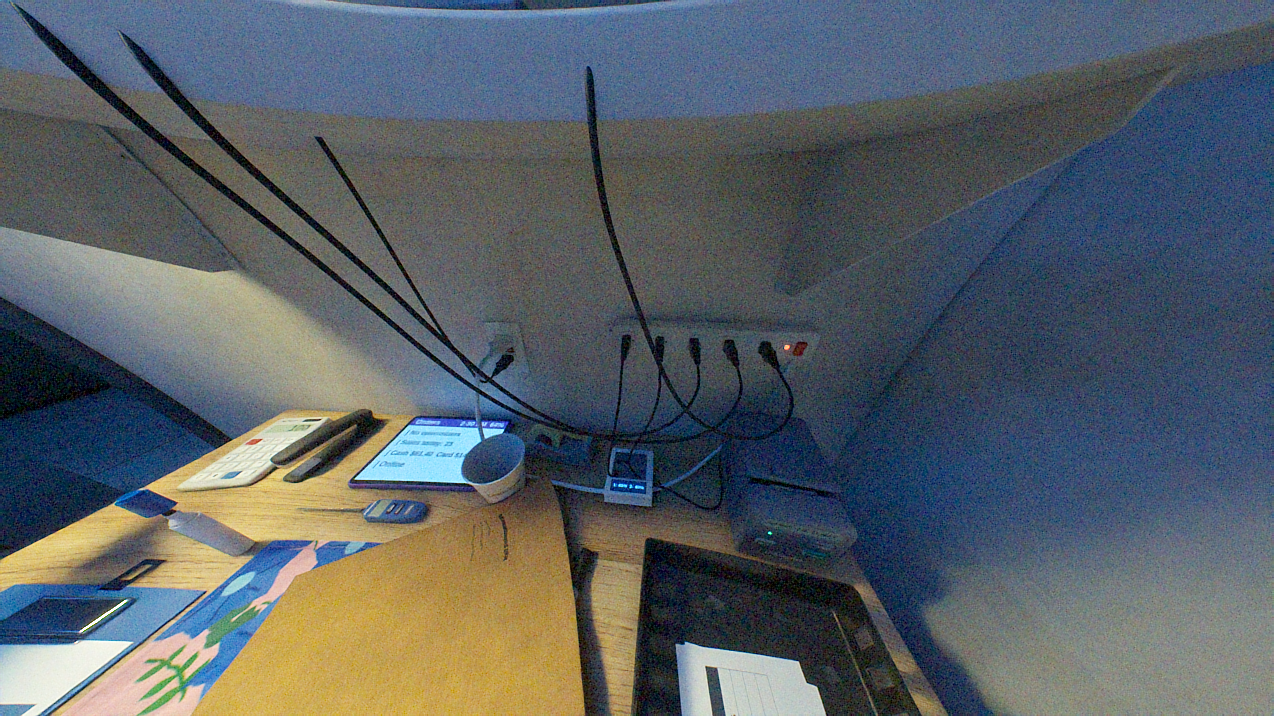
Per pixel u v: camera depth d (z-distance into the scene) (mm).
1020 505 336
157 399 706
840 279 397
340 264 473
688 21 107
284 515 482
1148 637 280
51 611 407
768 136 181
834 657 334
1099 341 293
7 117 377
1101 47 107
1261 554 244
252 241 470
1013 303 344
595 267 425
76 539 483
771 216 363
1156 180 281
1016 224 350
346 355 588
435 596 373
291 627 364
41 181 386
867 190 267
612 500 463
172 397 713
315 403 685
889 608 484
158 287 540
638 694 308
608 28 110
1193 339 260
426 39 118
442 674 324
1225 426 250
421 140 199
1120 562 286
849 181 291
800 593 366
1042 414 320
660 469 532
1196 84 277
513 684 309
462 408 643
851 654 336
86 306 580
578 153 272
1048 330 319
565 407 604
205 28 129
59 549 474
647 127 136
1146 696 286
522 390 590
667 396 553
